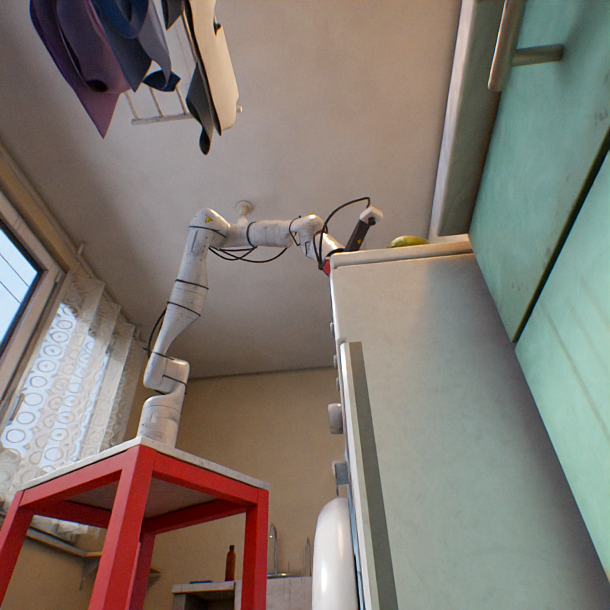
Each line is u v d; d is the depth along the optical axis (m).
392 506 0.307
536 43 0.270
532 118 0.284
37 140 2.042
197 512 1.028
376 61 1.823
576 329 0.256
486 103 0.339
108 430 2.587
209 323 3.167
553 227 0.271
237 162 2.166
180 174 2.207
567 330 0.266
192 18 1.045
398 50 1.793
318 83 1.884
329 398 3.503
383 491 0.315
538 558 0.278
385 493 0.314
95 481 0.790
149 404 1.045
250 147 2.106
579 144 0.236
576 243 0.247
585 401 0.253
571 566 0.273
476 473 0.316
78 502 0.996
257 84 1.879
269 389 3.615
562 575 0.271
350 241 0.933
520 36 0.290
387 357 0.387
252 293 2.929
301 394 3.553
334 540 0.414
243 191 2.299
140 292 2.883
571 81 0.238
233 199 2.336
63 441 2.233
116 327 2.828
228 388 3.663
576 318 0.255
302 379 3.643
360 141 2.101
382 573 0.282
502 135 0.333
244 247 2.605
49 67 1.800
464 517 0.298
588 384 0.248
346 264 0.470
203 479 0.838
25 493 0.905
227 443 3.349
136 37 1.243
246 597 0.835
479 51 0.310
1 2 1.622
